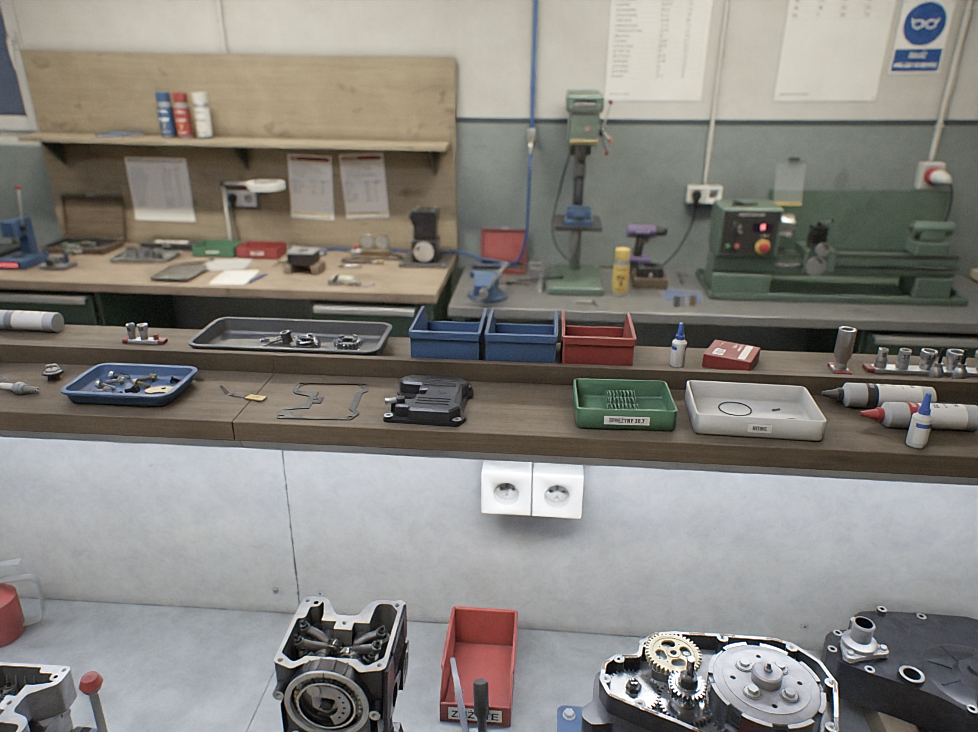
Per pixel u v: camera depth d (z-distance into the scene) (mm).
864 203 3331
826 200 3340
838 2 3170
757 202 3210
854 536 1173
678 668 948
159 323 3767
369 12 3348
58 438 1067
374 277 3295
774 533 1184
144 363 1175
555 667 1225
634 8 3244
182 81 3502
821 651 1264
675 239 3611
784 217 3163
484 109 3460
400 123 3484
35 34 3519
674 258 3647
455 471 1193
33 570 1350
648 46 3296
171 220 3767
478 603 1291
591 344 1114
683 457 970
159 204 3741
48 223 3872
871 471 954
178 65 3476
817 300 3143
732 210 3101
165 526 1287
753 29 3238
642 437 974
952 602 1203
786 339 3754
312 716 811
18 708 923
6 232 3339
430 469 1196
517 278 3470
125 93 3548
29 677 983
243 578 1316
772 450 955
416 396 1036
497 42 3347
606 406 1051
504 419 1019
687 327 3776
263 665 1228
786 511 1167
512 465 1147
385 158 3552
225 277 3276
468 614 1244
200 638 1284
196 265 3387
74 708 1153
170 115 3471
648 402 1064
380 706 800
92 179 3723
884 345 3006
